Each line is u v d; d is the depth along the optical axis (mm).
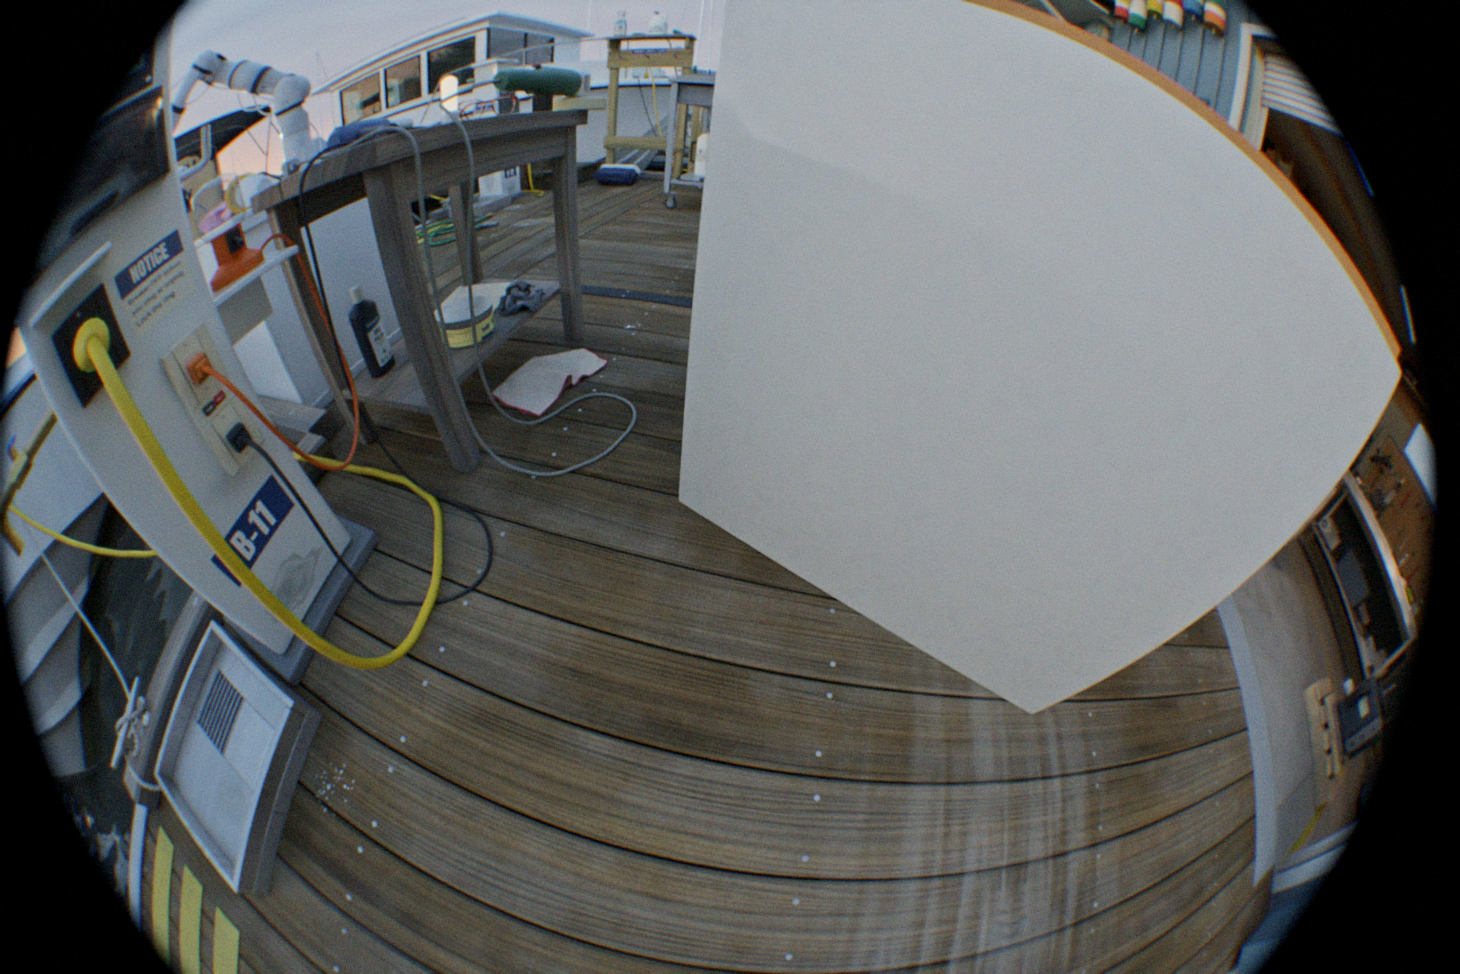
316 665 455
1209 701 504
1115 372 249
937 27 163
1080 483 323
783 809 452
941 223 278
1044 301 262
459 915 290
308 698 418
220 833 179
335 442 770
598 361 1034
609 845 409
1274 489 157
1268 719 401
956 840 413
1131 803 396
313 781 340
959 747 511
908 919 340
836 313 391
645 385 997
